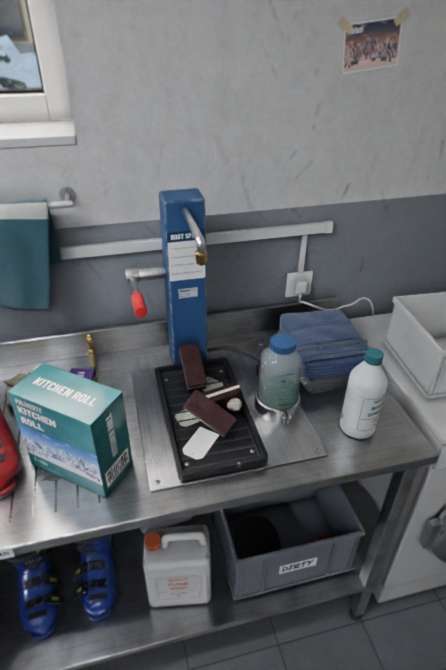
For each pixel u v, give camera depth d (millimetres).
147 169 1218
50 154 1143
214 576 1563
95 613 1430
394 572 1588
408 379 1394
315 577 1543
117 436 1026
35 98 1210
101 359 1440
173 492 1067
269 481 1093
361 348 1329
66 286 1344
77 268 1321
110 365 1417
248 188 1312
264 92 1182
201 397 1156
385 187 1414
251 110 1199
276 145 1264
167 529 1436
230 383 1239
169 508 1035
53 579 1454
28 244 1157
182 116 1167
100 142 1155
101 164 1184
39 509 1031
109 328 1421
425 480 1316
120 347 1464
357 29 1152
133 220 1284
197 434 1184
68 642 1405
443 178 1446
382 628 1653
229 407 1210
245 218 1360
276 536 1619
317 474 1110
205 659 1573
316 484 1100
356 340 1343
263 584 1479
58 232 1252
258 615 1469
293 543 1652
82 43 1035
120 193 1235
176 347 1350
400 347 1432
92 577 1457
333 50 1167
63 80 1203
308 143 1282
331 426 1230
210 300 1488
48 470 1102
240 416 1239
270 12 1089
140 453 1155
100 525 1002
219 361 1397
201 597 1460
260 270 1470
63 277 1326
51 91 1210
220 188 1293
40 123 1221
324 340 1360
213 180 1276
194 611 1476
